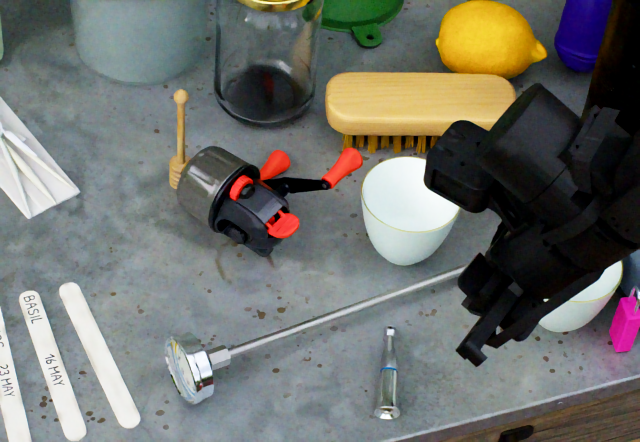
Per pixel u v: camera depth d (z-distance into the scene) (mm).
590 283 986
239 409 1208
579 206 927
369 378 1235
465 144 1004
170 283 1283
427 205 1317
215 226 1276
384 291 1292
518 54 1416
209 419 1200
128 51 1455
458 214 1352
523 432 1322
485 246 1331
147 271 1289
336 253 1315
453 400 1227
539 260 986
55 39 1459
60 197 1330
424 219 1323
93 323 1249
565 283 994
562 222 937
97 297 1268
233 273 1294
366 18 1486
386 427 1207
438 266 1313
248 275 1293
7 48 1447
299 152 1386
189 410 1204
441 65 1471
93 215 1324
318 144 1394
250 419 1203
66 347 1234
